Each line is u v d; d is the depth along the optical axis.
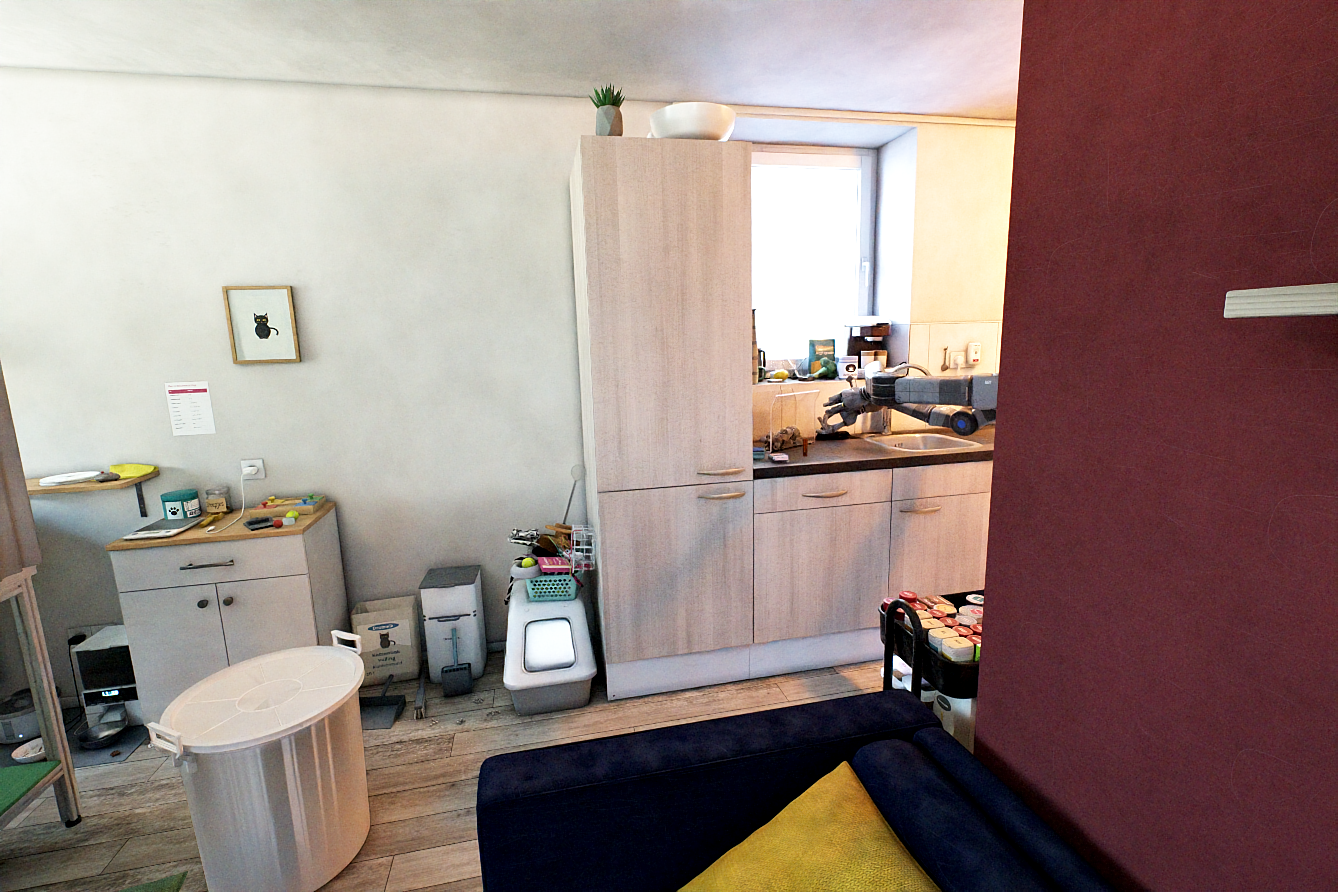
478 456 2.651
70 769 1.829
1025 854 0.878
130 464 2.351
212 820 1.480
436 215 2.459
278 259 2.363
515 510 2.725
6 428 1.649
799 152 3.074
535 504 2.740
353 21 1.865
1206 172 0.715
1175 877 0.807
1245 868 0.723
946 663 1.257
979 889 0.800
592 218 2.029
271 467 2.479
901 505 2.473
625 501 2.216
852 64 2.264
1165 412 0.780
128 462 2.366
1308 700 0.652
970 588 2.616
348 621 2.619
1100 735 0.904
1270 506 0.674
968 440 2.751
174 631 2.140
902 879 0.825
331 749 1.589
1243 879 0.726
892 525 2.479
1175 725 0.793
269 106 2.275
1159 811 0.822
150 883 1.093
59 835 1.805
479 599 2.621
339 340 2.457
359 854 1.706
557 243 2.577
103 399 2.314
